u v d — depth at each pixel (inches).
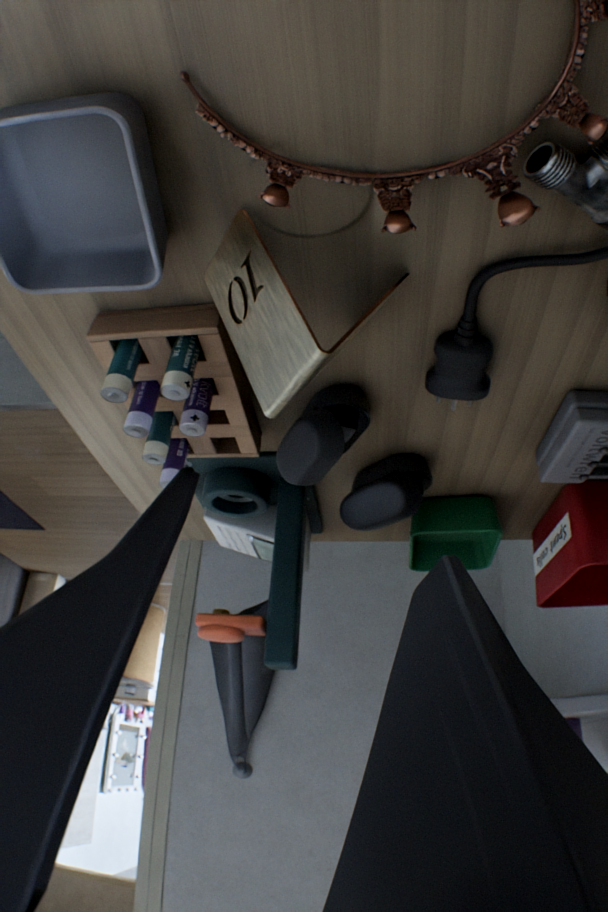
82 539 114.53
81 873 93.92
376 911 2.74
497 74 6.79
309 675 47.21
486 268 10.06
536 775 2.34
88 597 2.26
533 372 12.92
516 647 43.85
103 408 14.96
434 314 11.49
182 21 6.23
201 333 11.12
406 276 10.28
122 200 9.00
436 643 3.59
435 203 9.06
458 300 11.09
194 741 44.32
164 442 13.23
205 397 12.25
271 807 40.60
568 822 2.09
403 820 3.02
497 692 2.87
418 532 17.75
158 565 2.66
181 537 22.83
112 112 6.43
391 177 8.42
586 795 2.29
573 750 2.56
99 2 5.83
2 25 5.93
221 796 41.35
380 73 6.97
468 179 8.56
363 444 16.07
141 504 20.23
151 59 6.77
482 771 2.67
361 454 16.55
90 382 13.95
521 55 6.45
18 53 6.42
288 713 45.35
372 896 2.86
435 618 3.73
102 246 9.82
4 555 128.05
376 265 10.42
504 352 12.38
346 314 11.63
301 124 7.84
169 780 42.20
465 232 9.57
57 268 9.69
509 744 2.60
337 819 39.65
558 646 33.52
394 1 5.90
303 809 40.34
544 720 2.71
